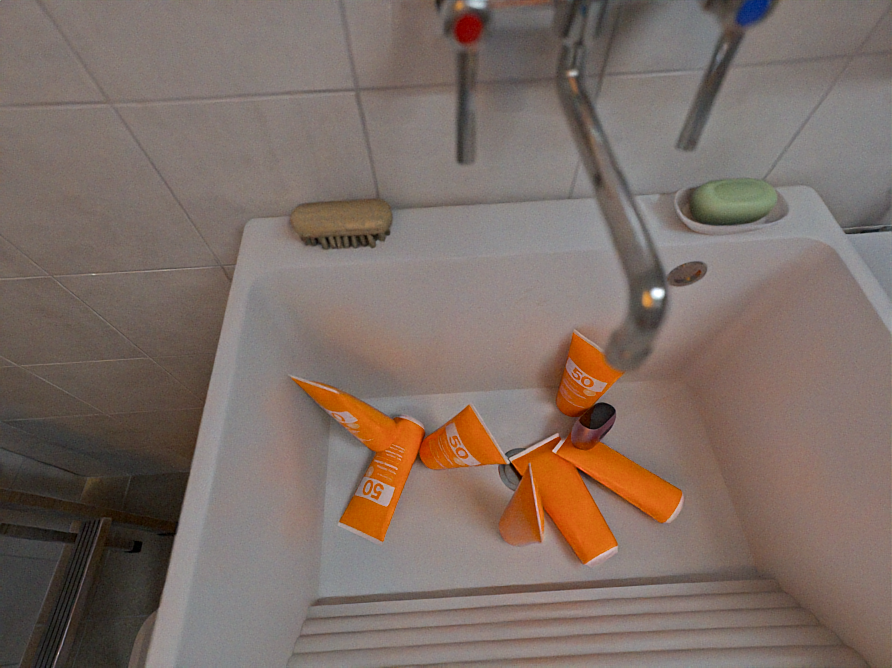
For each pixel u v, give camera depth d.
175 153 0.415
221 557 0.344
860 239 0.477
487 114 0.400
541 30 0.344
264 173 0.439
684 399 0.682
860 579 0.433
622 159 0.448
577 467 0.602
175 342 0.686
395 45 0.347
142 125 0.391
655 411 0.675
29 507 0.833
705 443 0.645
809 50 0.370
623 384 0.692
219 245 0.518
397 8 0.326
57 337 0.657
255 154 0.420
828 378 0.449
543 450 0.630
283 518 0.477
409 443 0.614
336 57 0.352
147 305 0.605
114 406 0.865
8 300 0.581
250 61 0.351
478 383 0.681
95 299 0.588
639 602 0.517
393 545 0.593
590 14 0.272
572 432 0.609
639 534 0.592
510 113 0.400
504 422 0.672
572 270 0.465
